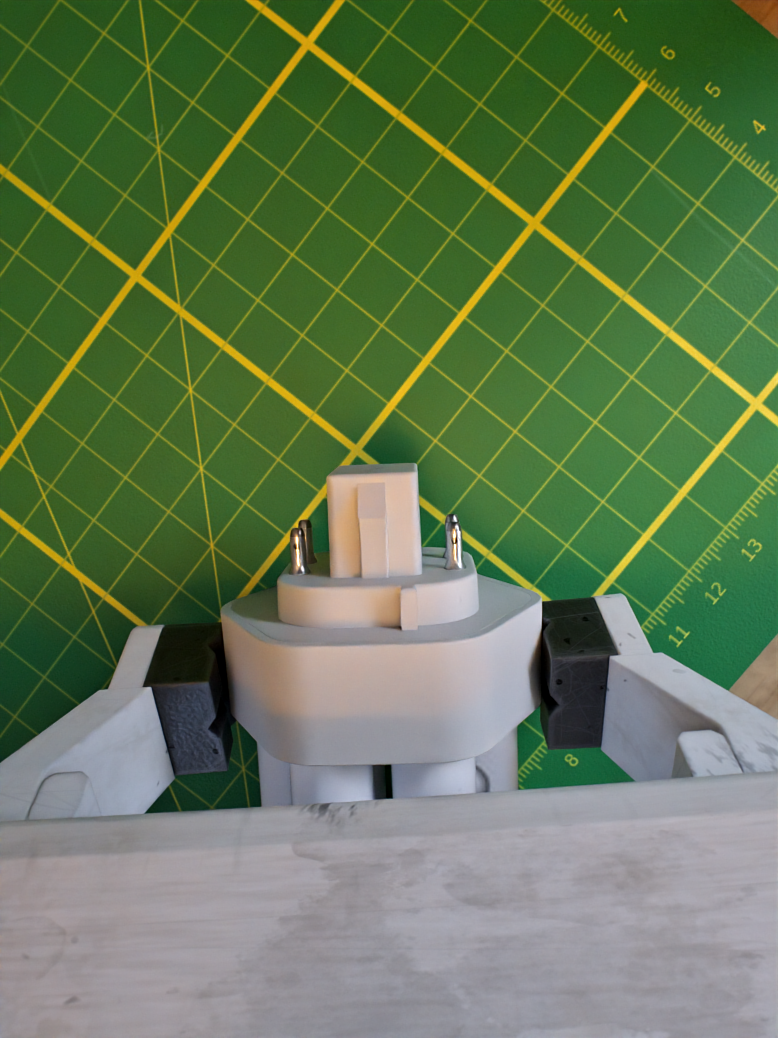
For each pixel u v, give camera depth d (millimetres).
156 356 149
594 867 77
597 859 78
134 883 78
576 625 124
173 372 149
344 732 108
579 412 146
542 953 70
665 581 149
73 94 145
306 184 144
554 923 72
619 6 139
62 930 74
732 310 143
